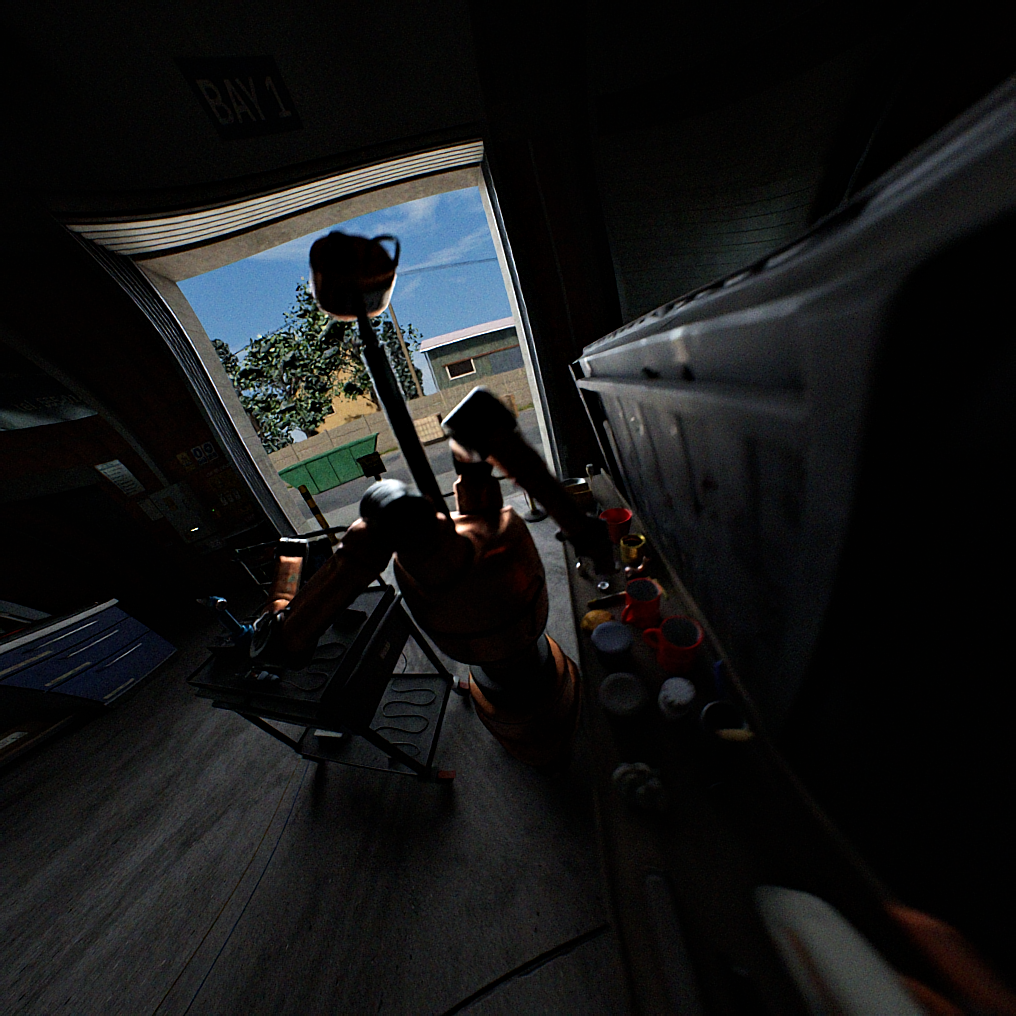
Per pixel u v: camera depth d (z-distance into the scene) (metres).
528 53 1.801
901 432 0.096
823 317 0.096
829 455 0.122
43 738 1.592
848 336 0.090
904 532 0.122
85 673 1.697
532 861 0.709
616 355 0.595
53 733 1.615
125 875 0.939
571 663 1.173
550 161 2.038
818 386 0.113
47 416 2.130
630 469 1.013
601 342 0.891
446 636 0.621
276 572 0.537
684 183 2.193
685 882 0.243
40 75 1.401
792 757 0.319
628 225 2.287
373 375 0.505
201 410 2.152
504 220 2.012
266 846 0.872
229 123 1.489
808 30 2.008
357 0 1.416
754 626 0.403
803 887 0.230
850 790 0.258
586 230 2.347
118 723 1.641
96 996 0.758
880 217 0.138
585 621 0.654
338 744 1.087
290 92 1.479
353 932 0.666
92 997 0.759
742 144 2.136
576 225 2.315
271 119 1.504
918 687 0.156
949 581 0.122
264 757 1.207
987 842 0.171
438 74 1.543
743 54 1.965
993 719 0.135
